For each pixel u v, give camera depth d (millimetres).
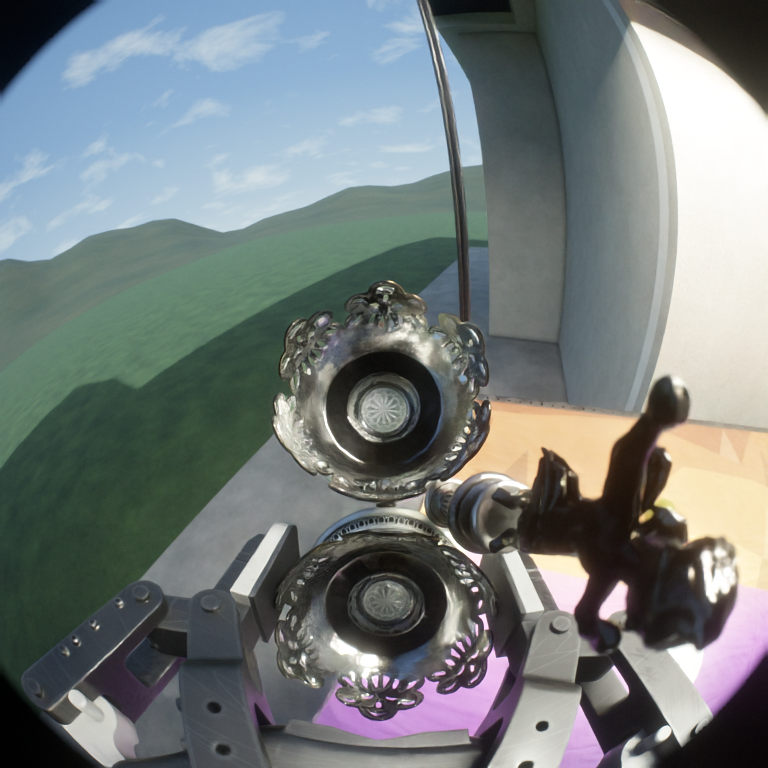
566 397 1868
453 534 63
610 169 741
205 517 1400
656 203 457
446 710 192
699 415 536
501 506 54
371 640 83
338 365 113
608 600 251
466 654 68
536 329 2554
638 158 477
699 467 354
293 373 99
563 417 573
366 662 76
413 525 111
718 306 392
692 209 330
